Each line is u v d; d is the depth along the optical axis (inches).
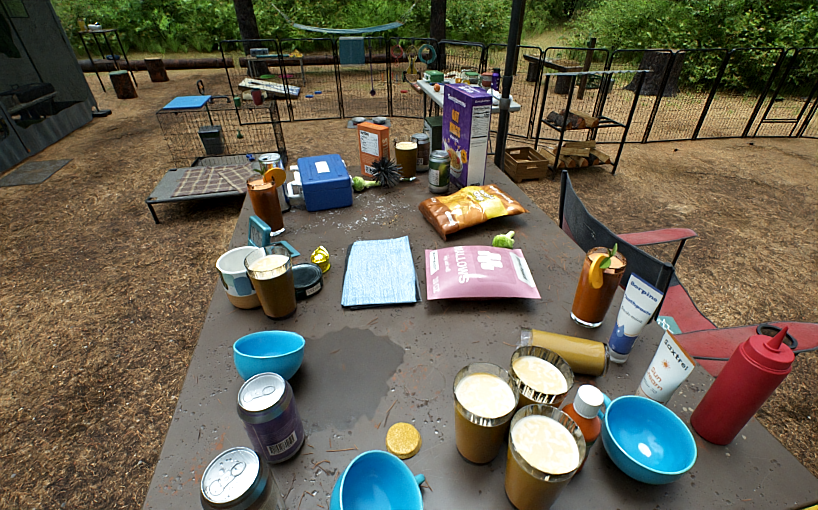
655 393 21.26
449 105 45.74
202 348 26.73
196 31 348.58
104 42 344.22
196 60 337.25
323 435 21.56
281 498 17.53
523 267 32.17
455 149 46.62
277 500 16.83
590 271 24.56
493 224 41.01
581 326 28.63
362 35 401.70
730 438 20.73
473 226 40.65
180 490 19.17
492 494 19.07
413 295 30.72
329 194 42.56
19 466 57.35
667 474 17.44
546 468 15.94
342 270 34.21
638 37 309.94
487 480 19.62
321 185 41.69
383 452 18.06
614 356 25.64
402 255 34.79
